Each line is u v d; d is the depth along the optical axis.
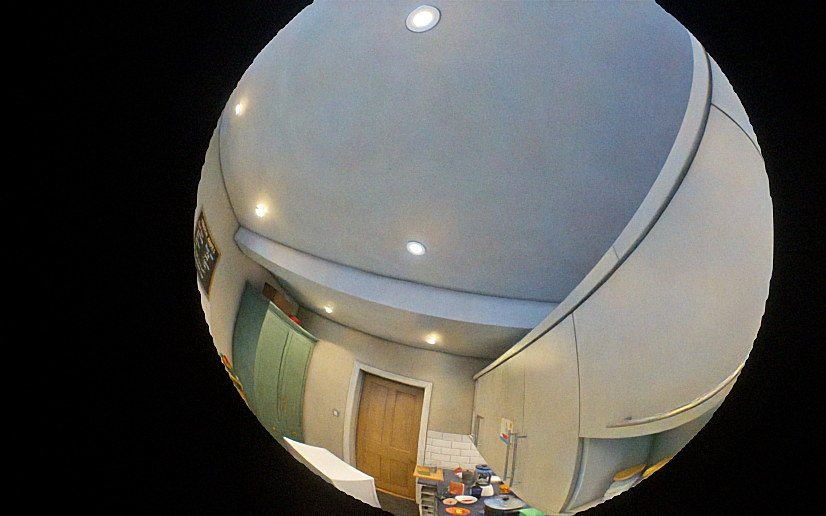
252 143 0.398
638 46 0.222
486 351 1.957
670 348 0.178
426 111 0.446
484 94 0.412
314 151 0.507
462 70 0.368
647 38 0.182
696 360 0.114
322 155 0.522
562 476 0.200
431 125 0.474
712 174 0.138
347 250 0.888
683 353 0.147
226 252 0.638
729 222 0.109
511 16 0.254
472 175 0.578
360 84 0.372
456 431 1.521
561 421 0.364
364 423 1.400
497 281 0.954
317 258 0.976
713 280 0.132
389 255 0.879
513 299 1.066
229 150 0.328
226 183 0.506
